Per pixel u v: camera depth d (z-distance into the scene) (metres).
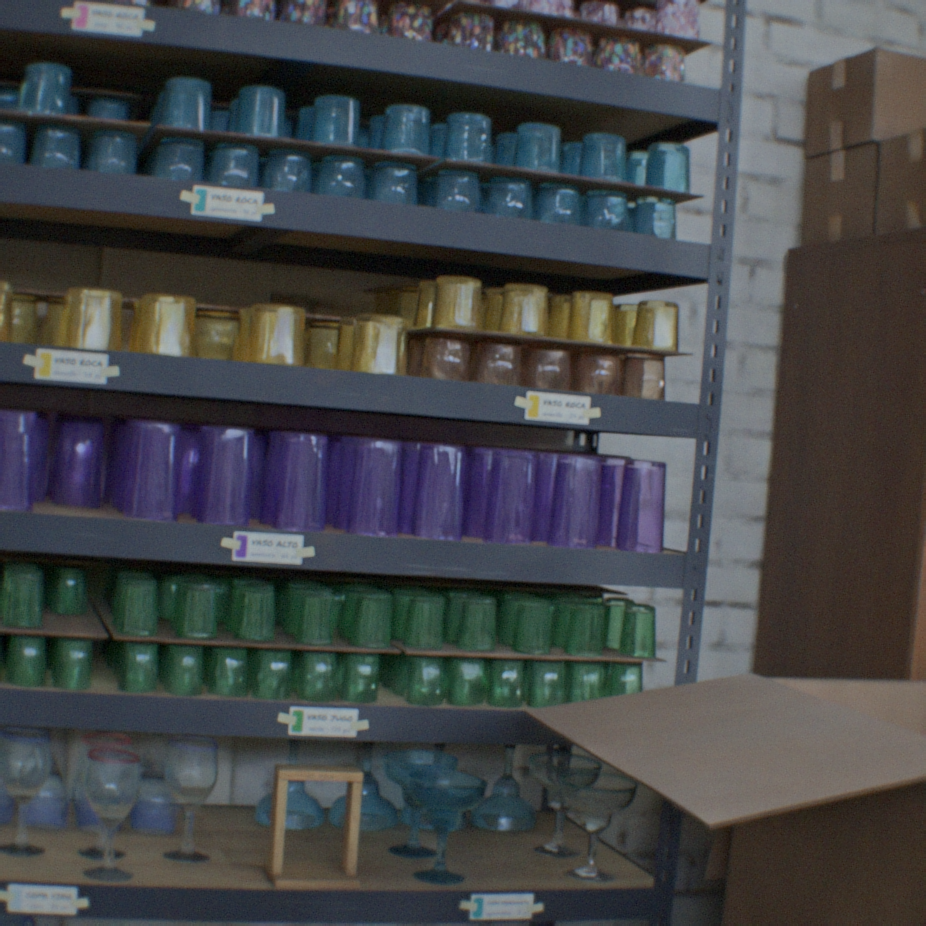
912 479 2.685
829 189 3.071
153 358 2.263
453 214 2.381
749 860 2.340
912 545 2.669
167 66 2.558
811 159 3.145
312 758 2.958
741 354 3.181
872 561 2.790
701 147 3.131
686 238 3.130
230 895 2.325
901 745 1.880
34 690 2.232
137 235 2.767
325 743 2.964
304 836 2.693
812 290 3.065
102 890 2.269
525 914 2.458
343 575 2.604
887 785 1.730
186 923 2.848
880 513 2.776
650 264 2.475
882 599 2.747
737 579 3.191
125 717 2.271
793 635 3.041
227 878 2.389
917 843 1.896
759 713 2.136
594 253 2.447
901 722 2.474
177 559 2.285
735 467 3.180
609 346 2.480
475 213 2.391
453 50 2.370
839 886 2.070
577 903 2.485
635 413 2.477
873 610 2.773
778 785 1.781
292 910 2.353
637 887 2.514
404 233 2.361
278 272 2.902
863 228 2.943
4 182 2.190
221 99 2.796
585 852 2.737
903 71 2.928
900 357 2.747
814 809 2.164
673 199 2.559
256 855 2.540
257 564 2.318
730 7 2.496
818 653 2.944
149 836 2.587
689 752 1.972
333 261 2.869
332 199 2.328
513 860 2.649
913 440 2.690
